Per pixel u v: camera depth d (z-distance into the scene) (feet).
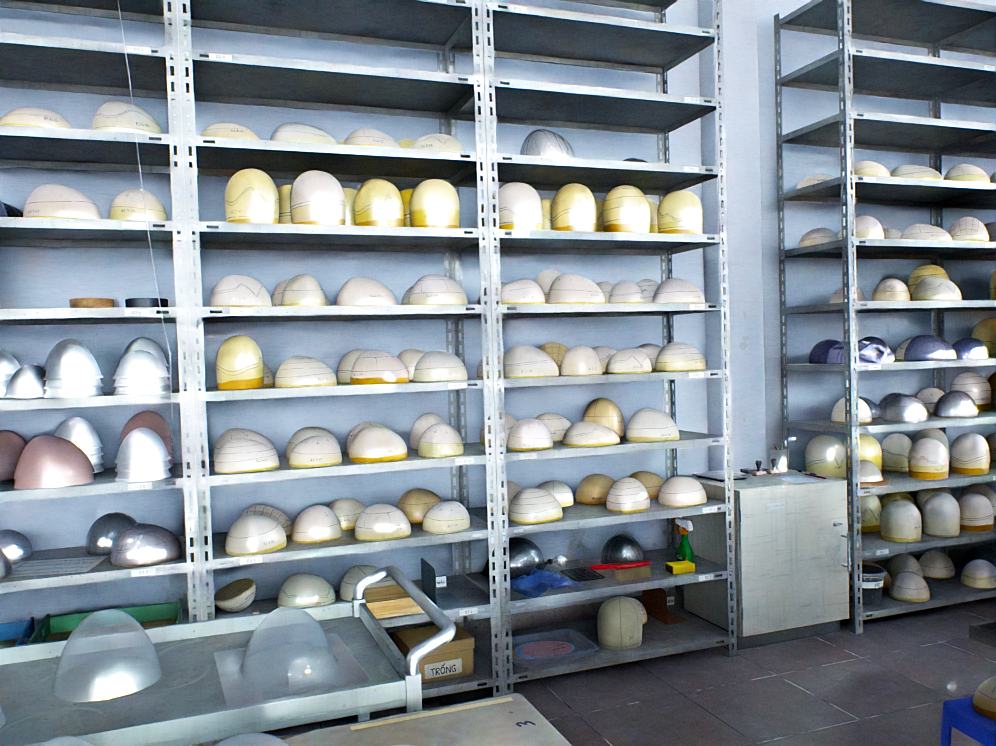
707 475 12.053
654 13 12.155
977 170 12.627
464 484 11.248
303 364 9.179
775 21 12.859
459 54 11.495
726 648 11.370
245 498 10.596
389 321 11.210
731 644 11.170
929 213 14.524
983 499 12.849
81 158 9.383
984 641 6.017
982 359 12.549
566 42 11.081
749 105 12.708
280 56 10.661
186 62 8.574
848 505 11.810
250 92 10.001
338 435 10.995
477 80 9.660
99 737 3.684
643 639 11.032
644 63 11.986
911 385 14.442
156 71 9.186
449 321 11.505
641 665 10.845
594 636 11.206
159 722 3.770
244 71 9.273
